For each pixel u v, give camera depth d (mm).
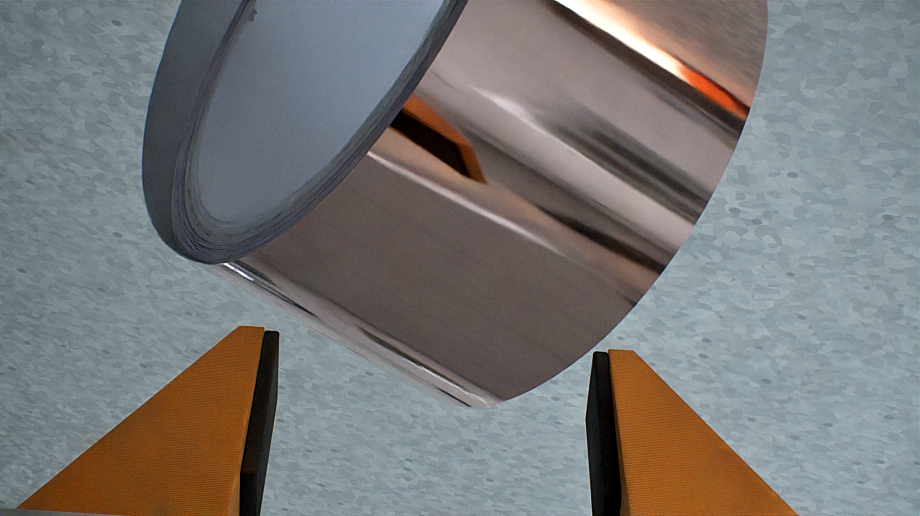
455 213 309
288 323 542
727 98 321
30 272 552
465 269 316
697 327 495
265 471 266
